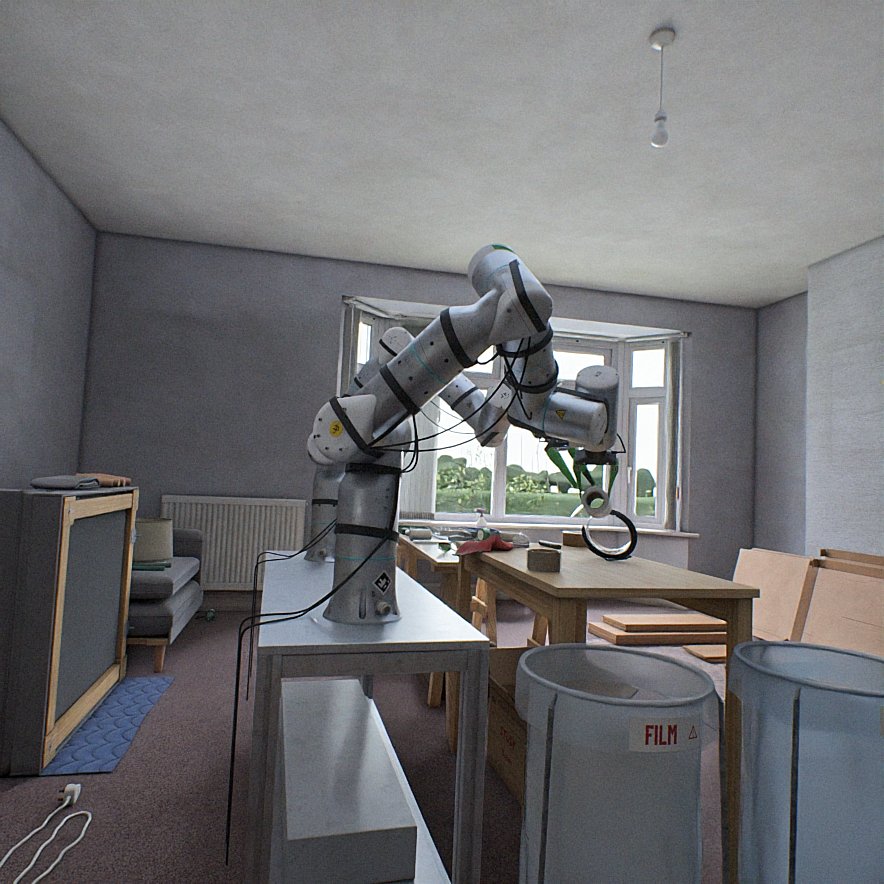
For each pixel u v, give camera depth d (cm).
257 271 423.3
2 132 276.9
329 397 429.8
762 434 494.6
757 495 496.2
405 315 483.4
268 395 420.9
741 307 505.2
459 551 201.3
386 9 199.9
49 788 176.8
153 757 198.4
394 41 214.5
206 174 318.2
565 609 132.2
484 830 165.6
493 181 311.8
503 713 195.2
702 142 268.3
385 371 112.2
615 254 402.7
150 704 241.5
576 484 166.7
